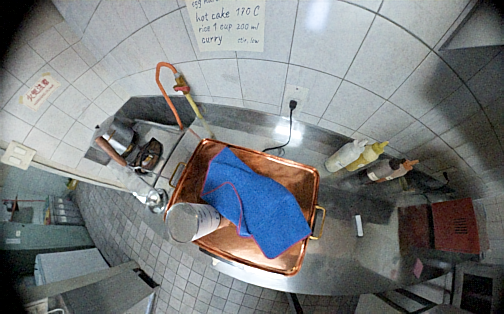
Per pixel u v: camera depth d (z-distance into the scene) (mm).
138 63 260
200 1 111
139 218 917
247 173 293
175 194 268
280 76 266
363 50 135
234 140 445
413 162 216
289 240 232
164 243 842
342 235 295
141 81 358
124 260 652
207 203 268
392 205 325
